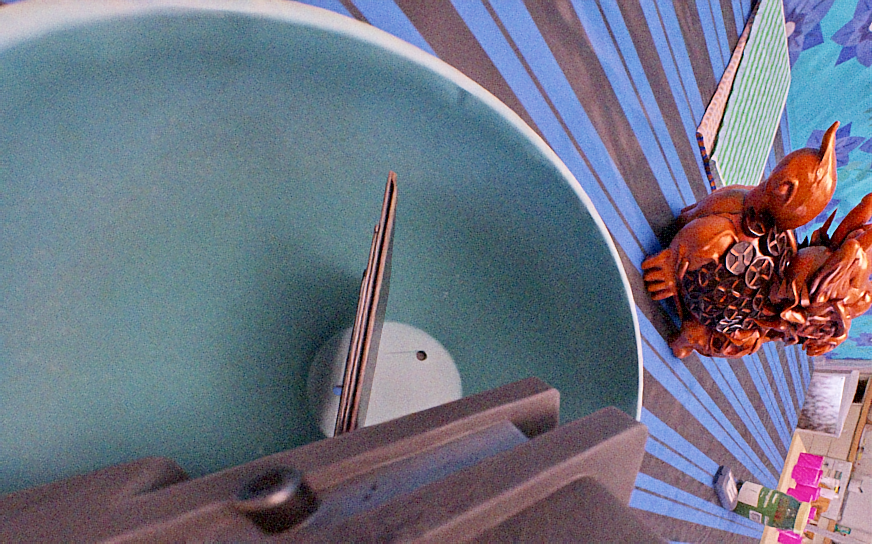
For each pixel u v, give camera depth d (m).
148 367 0.083
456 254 0.136
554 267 0.131
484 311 0.167
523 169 0.093
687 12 0.287
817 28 0.402
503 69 0.186
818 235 0.276
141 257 0.071
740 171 0.391
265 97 0.062
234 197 0.079
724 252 0.266
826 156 0.211
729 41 0.343
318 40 0.055
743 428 0.666
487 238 0.126
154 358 0.084
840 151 0.514
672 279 0.307
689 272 0.292
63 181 0.051
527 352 0.177
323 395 0.155
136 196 0.062
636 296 0.319
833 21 0.392
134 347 0.078
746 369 0.603
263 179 0.079
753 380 0.648
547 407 0.055
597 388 0.159
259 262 0.100
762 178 0.476
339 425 0.067
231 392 0.112
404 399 0.181
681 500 0.509
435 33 0.160
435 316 0.171
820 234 0.277
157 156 0.060
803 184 0.222
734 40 0.349
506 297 0.156
